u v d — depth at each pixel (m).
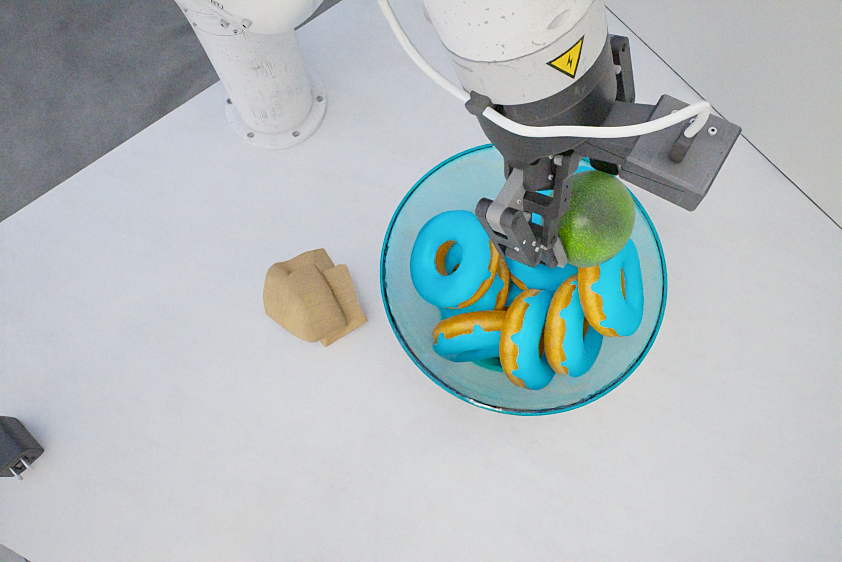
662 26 0.782
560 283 0.615
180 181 0.772
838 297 0.728
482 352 0.653
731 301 0.727
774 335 0.716
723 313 0.723
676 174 0.309
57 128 1.642
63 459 0.680
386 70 0.815
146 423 0.690
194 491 0.670
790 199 0.763
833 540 0.655
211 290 0.733
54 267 0.741
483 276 0.577
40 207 0.763
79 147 1.626
